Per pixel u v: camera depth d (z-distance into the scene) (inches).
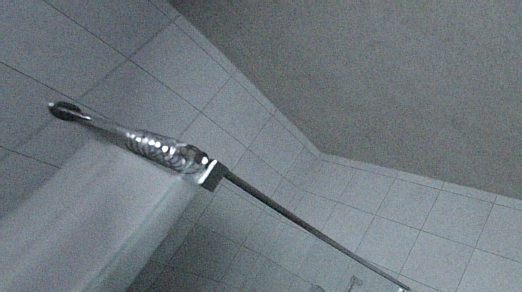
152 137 21.32
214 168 19.43
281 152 59.62
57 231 16.49
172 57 39.98
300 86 45.33
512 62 26.66
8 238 16.77
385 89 37.88
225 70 46.34
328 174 64.75
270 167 58.28
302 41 35.06
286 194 63.08
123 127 25.07
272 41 37.28
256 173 55.93
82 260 17.41
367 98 41.33
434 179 56.36
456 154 45.53
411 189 56.80
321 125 55.45
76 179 18.32
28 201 18.50
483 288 45.23
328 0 27.74
